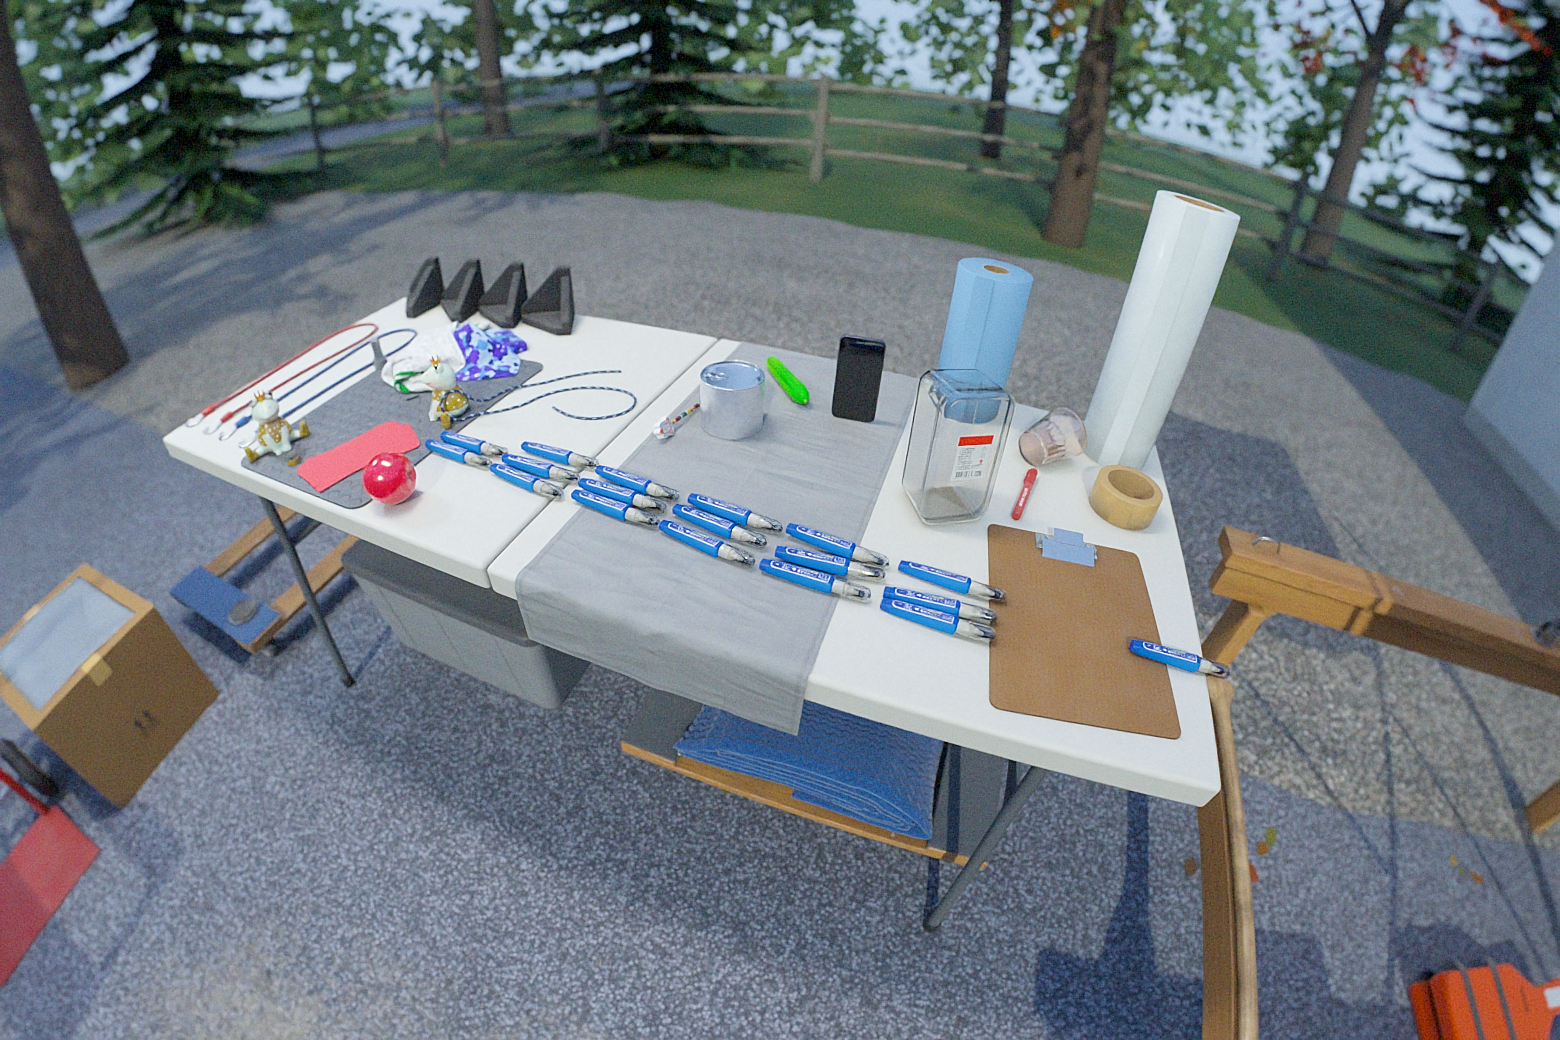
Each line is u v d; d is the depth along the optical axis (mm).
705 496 880
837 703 689
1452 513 2408
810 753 1169
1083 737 628
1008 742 635
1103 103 4510
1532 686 941
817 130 6234
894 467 989
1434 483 2627
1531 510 2543
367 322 1360
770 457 990
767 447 1010
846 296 3668
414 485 852
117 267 4809
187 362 2893
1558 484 2425
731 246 4364
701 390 999
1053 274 4478
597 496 867
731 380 995
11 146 1837
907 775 1176
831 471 970
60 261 2307
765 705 727
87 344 2605
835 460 993
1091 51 4277
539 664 1305
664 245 4334
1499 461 2983
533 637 821
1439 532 2264
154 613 1158
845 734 1223
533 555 798
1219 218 739
